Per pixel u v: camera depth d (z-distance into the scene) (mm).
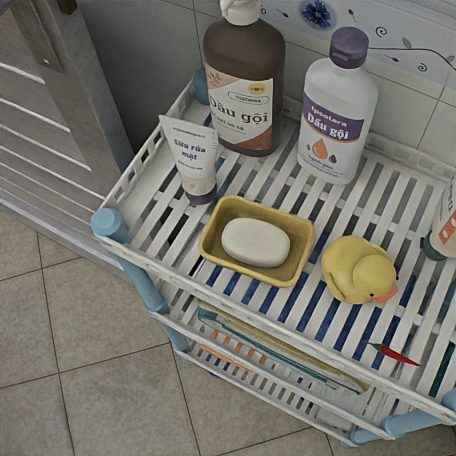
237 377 1163
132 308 1388
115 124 660
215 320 848
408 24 475
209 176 593
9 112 787
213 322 885
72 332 1369
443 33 462
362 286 522
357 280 526
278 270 600
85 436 1252
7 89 710
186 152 563
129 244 648
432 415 567
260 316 547
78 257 1461
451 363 543
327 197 639
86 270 1443
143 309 1385
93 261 1422
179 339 1097
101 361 1332
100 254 1334
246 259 587
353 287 549
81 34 519
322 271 599
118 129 672
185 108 703
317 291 779
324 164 613
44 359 1342
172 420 1258
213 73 551
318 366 779
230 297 594
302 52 586
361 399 824
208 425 1247
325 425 1105
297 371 838
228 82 549
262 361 1138
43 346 1358
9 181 1200
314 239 617
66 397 1296
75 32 509
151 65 768
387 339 737
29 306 1408
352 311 762
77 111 626
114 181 774
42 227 1397
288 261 604
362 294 539
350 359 554
